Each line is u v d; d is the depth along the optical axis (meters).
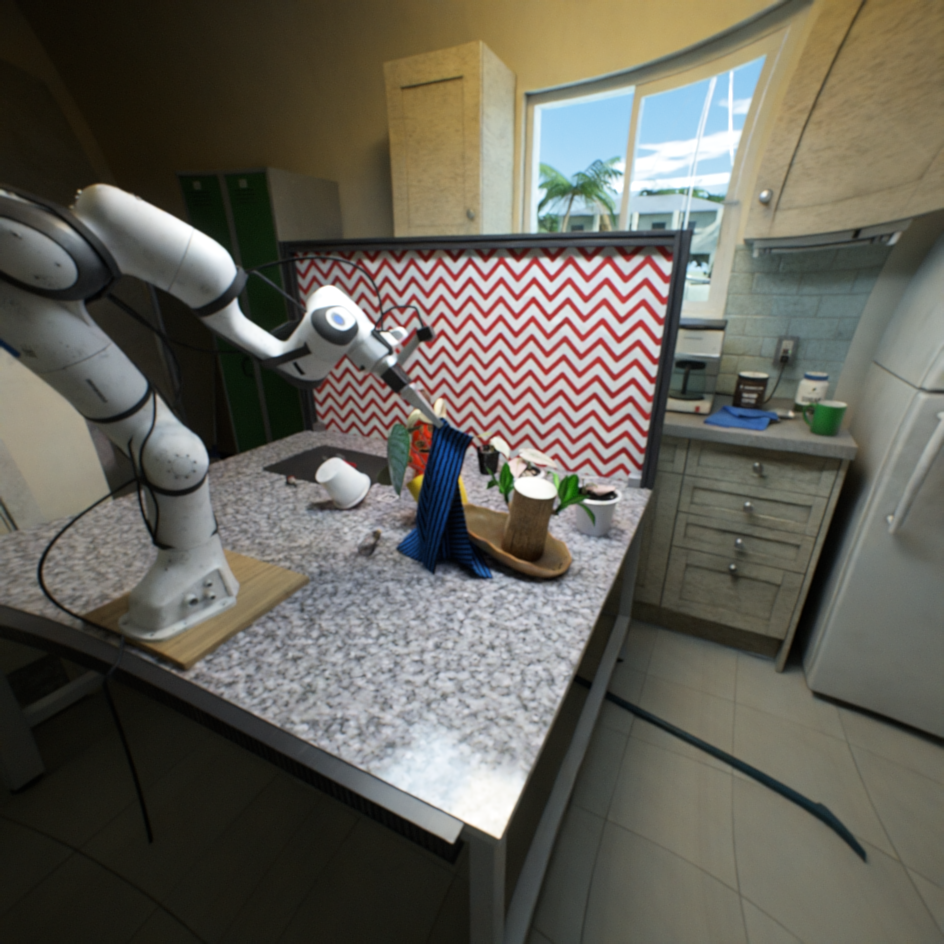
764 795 1.445
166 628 0.961
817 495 1.593
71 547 1.300
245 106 2.663
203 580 1.001
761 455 1.626
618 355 1.557
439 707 0.823
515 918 0.991
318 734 0.775
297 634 0.988
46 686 1.688
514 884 1.232
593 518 1.114
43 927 1.283
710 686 1.811
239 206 2.332
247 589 1.097
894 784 1.525
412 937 1.154
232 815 1.393
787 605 1.762
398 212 2.134
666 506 1.832
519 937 0.969
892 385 1.544
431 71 1.877
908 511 1.380
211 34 2.615
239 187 2.292
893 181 1.473
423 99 1.930
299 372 0.991
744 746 1.583
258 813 1.394
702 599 1.909
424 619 1.027
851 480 1.716
